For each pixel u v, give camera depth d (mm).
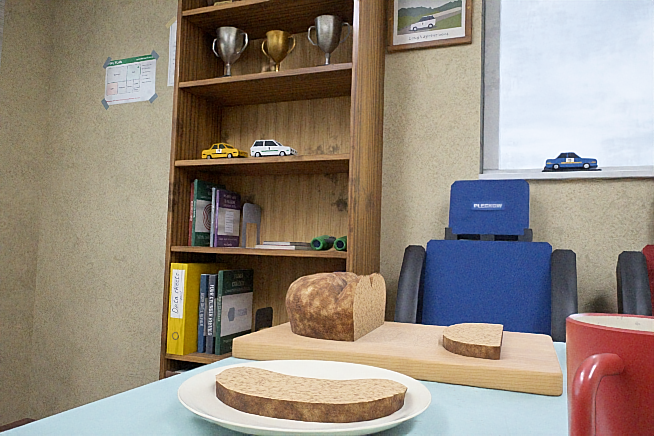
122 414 400
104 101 2432
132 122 2359
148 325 2246
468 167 1766
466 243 1617
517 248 1556
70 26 2557
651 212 1549
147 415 399
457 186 1682
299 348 578
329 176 1952
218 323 1834
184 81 1937
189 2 1961
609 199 1595
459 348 558
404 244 1833
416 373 531
